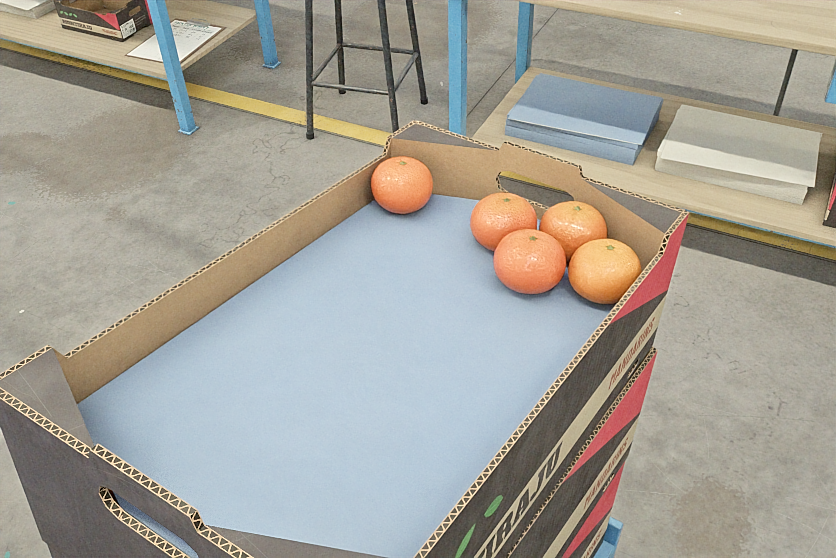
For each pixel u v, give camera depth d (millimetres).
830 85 1893
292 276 744
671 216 743
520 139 2535
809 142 2353
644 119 2457
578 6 2031
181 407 610
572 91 2589
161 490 466
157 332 656
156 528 525
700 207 2261
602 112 2493
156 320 650
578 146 2459
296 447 583
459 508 496
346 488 556
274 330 683
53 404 530
